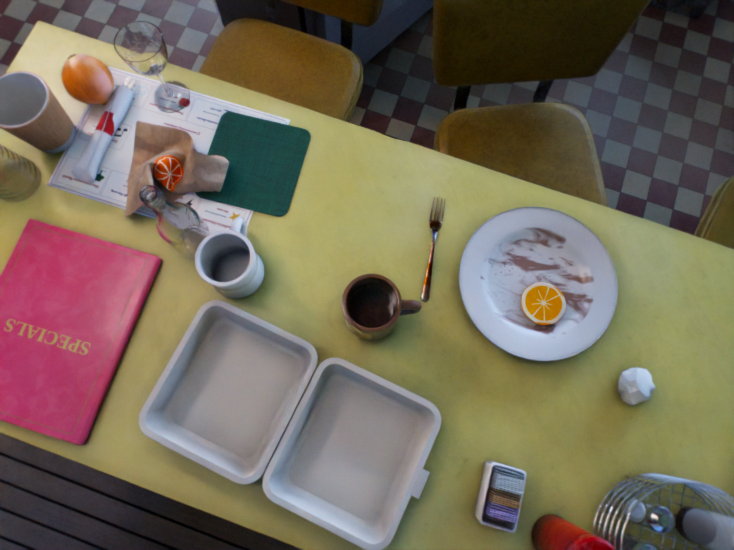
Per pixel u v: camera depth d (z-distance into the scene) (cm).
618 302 88.0
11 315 84.1
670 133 202.5
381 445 81.1
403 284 88.0
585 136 127.6
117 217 89.9
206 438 80.9
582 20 106.0
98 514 164.0
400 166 93.5
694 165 199.2
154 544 162.2
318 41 133.0
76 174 90.8
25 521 163.1
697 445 82.4
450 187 92.7
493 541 78.3
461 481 80.3
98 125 91.9
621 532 70.4
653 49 212.0
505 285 87.4
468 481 80.3
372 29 182.3
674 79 208.7
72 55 88.9
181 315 85.9
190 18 211.0
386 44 198.9
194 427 81.2
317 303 86.9
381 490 79.5
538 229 89.1
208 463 76.5
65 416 80.3
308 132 94.6
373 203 91.6
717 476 81.3
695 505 80.2
